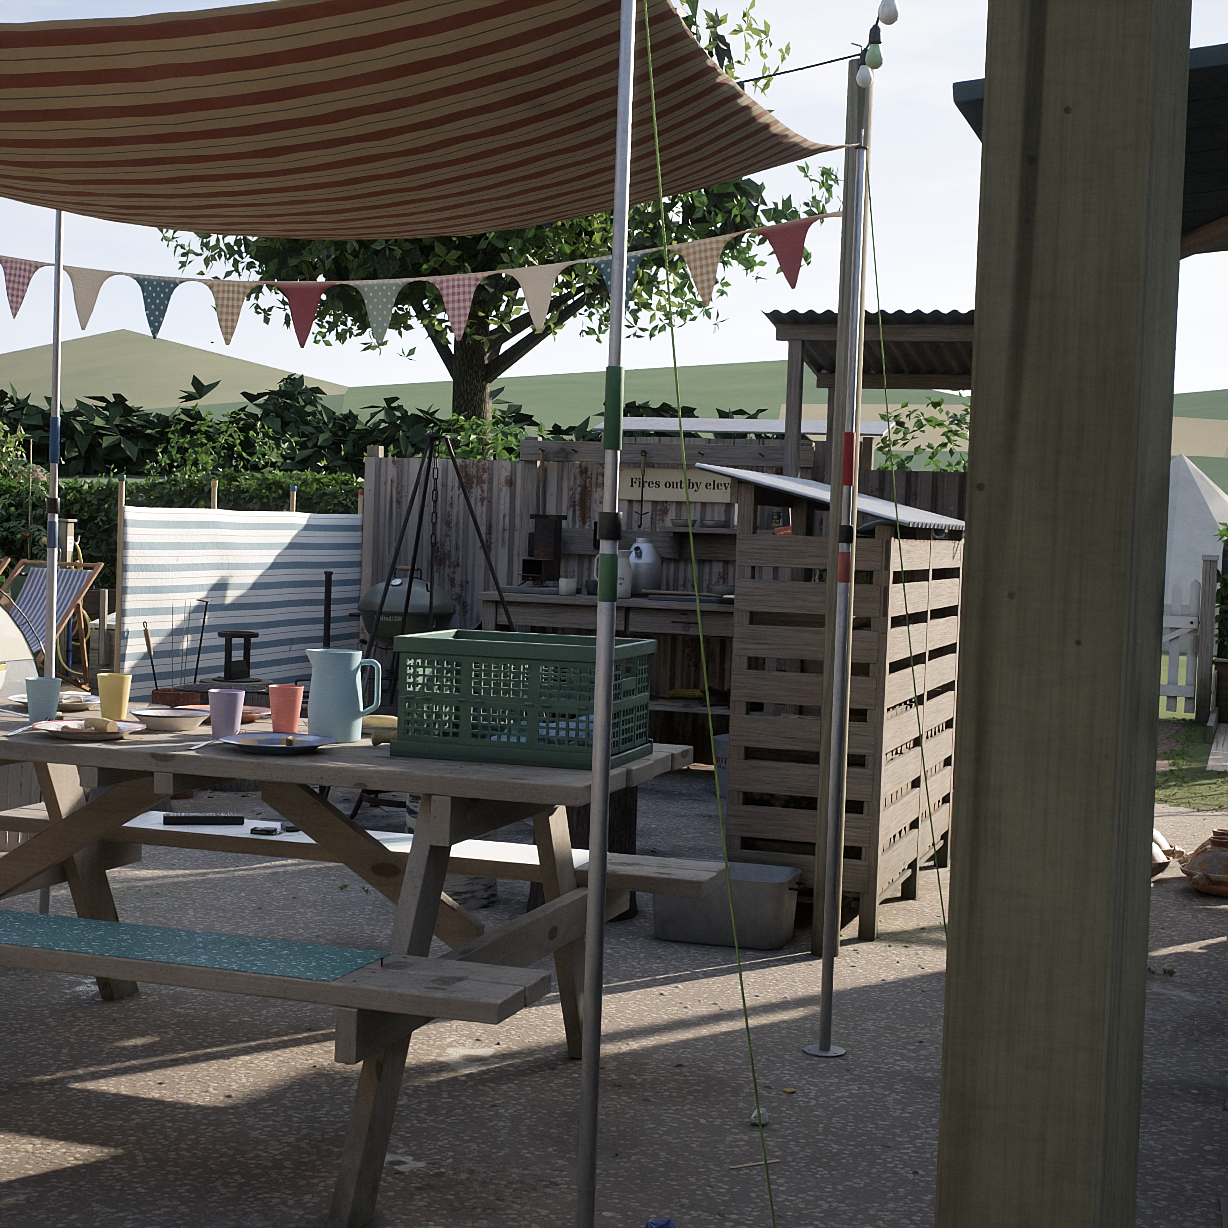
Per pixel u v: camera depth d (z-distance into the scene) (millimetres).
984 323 833
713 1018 4798
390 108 3286
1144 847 1061
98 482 16134
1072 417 823
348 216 3859
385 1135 3377
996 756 837
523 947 3870
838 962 5473
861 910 5784
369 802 7401
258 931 5609
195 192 3679
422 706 3708
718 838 7591
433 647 3694
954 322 8327
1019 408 829
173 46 3157
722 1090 4185
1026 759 833
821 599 5789
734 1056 4458
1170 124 1040
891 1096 4185
